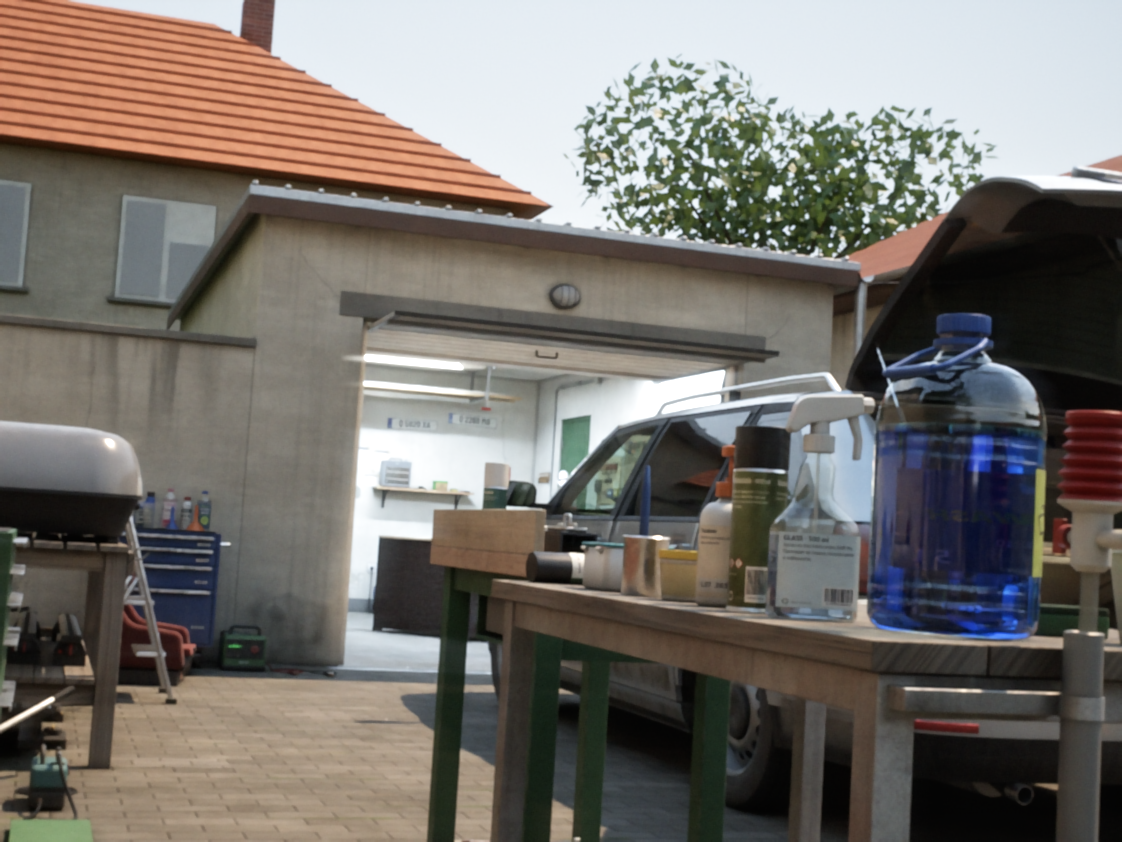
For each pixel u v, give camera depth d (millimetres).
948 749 4257
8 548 3639
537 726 2705
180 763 5338
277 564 9352
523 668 2423
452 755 3297
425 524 15789
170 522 8838
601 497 14110
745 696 5125
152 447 9157
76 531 5214
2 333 8927
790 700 4712
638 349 9684
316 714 6958
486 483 3145
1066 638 1374
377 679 8744
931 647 1358
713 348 9639
